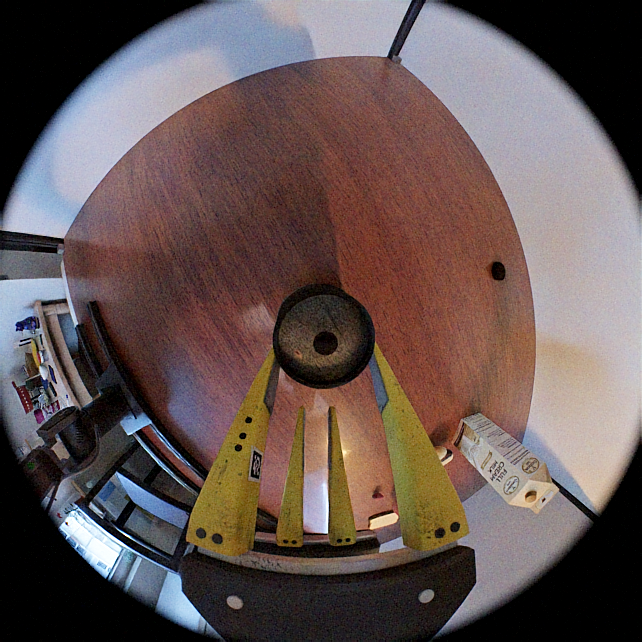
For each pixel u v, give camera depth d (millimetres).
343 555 75
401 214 240
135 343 226
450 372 290
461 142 223
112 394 192
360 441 293
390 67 174
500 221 257
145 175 180
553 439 256
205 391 251
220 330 240
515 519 210
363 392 276
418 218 243
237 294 236
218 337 241
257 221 223
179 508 528
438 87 171
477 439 255
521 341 310
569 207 115
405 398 92
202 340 239
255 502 57
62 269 168
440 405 300
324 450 289
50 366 264
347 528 92
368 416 284
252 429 76
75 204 132
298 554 74
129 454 623
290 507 100
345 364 130
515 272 279
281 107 189
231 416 262
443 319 272
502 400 333
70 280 178
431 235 249
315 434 280
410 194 236
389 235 243
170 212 203
